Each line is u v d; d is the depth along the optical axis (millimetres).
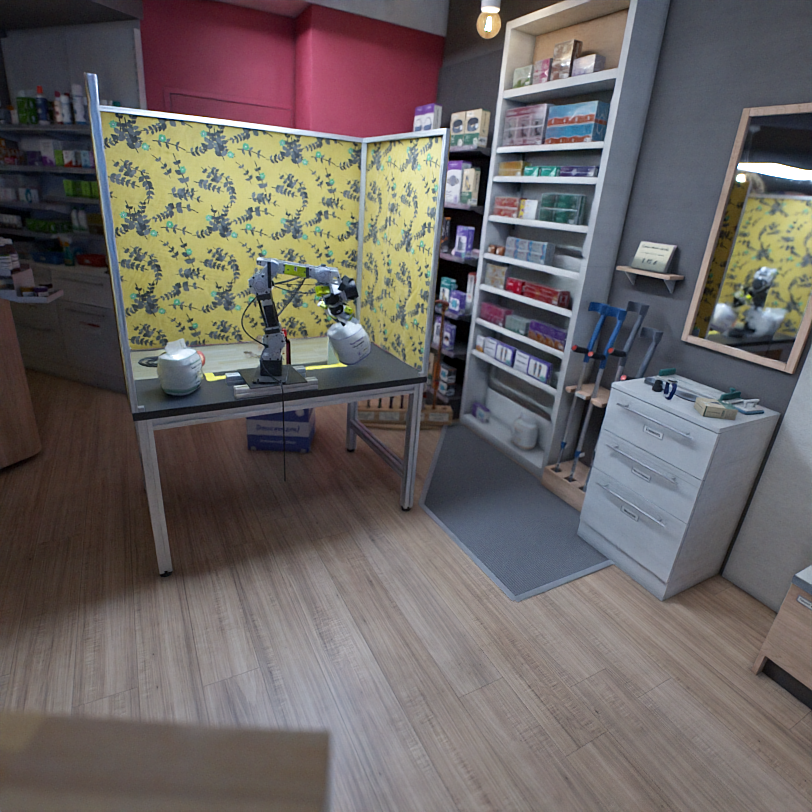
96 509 2405
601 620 1993
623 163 2386
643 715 1617
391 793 1349
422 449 3249
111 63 3211
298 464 2953
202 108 3432
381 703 1596
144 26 3115
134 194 2135
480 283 3319
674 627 1983
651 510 2097
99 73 3268
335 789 1347
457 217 3750
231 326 2544
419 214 2210
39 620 1777
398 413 3495
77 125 3123
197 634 1785
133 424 3262
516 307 3304
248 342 2611
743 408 1964
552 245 2815
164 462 2856
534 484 2936
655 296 2431
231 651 1731
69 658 1647
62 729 547
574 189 2762
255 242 2458
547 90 2609
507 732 1535
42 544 2145
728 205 2067
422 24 3533
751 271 2021
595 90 2512
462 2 3429
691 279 2261
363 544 2325
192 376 1897
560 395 2788
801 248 1854
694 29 2100
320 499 2637
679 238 2287
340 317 2042
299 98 3593
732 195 2048
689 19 2112
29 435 2702
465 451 3259
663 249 2307
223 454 2994
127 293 2261
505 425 3552
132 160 2086
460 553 2317
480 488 2851
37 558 2064
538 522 2584
